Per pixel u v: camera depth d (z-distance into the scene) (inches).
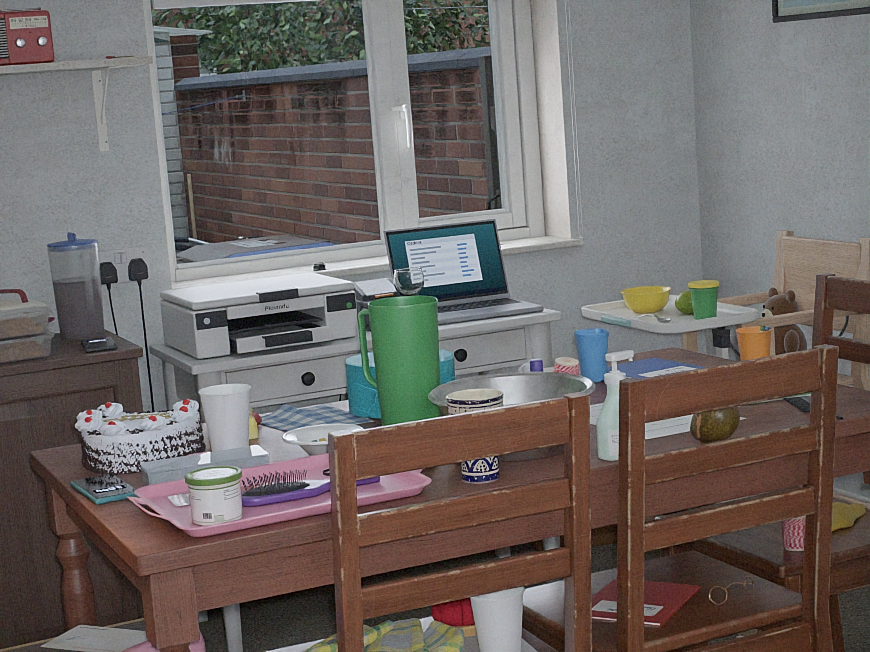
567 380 107.64
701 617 104.93
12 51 151.66
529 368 124.12
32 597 145.41
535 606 109.51
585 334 125.85
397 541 95.13
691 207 190.02
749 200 181.12
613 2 182.46
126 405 146.91
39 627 146.00
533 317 162.70
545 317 163.28
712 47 183.68
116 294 162.61
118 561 99.46
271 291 151.85
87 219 160.50
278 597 171.65
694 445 98.18
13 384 142.43
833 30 163.94
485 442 89.77
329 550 93.36
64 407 144.69
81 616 115.26
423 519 89.43
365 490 96.68
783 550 117.58
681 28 186.59
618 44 183.36
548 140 185.43
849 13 160.28
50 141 158.10
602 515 100.88
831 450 102.05
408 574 176.15
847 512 122.82
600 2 181.77
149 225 163.19
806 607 105.27
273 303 153.04
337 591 88.85
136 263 160.87
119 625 112.05
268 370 153.12
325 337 153.71
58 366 143.43
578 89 181.89
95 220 160.85
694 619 104.66
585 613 94.75
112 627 111.74
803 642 105.07
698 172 189.67
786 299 157.20
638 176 186.50
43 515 144.95
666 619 104.90
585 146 183.12
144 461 106.62
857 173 163.52
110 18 159.14
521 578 92.84
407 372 110.92
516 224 187.79
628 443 95.04
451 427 88.85
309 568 92.97
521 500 91.66
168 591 88.66
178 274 171.12
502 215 186.89
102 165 160.50
